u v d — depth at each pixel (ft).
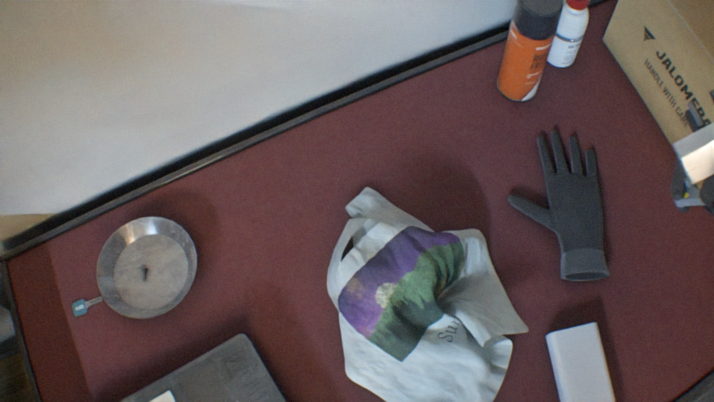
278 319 2.625
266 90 2.967
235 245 2.785
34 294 2.731
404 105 3.054
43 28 2.013
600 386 2.306
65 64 2.215
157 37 2.342
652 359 2.421
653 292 2.553
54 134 2.508
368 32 2.932
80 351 2.600
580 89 3.042
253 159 2.973
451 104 3.042
